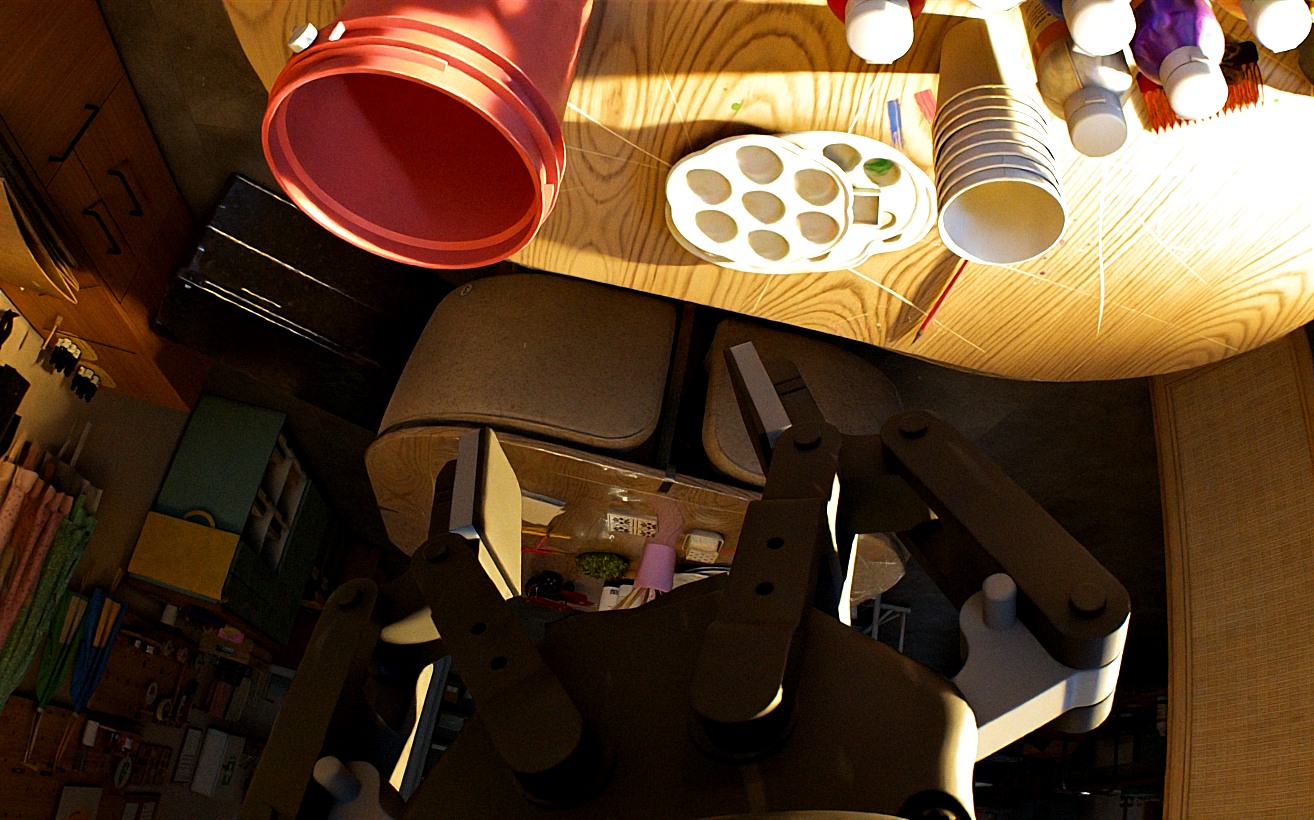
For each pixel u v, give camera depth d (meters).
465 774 0.113
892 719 0.097
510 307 1.433
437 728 10.868
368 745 0.137
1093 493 2.594
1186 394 1.696
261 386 3.276
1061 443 2.354
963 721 0.095
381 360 2.122
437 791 0.112
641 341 1.408
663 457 1.433
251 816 0.115
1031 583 0.104
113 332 2.108
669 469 1.305
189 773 4.052
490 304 1.454
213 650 3.678
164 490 3.275
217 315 2.008
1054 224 0.434
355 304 2.132
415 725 0.153
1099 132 0.360
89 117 1.643
